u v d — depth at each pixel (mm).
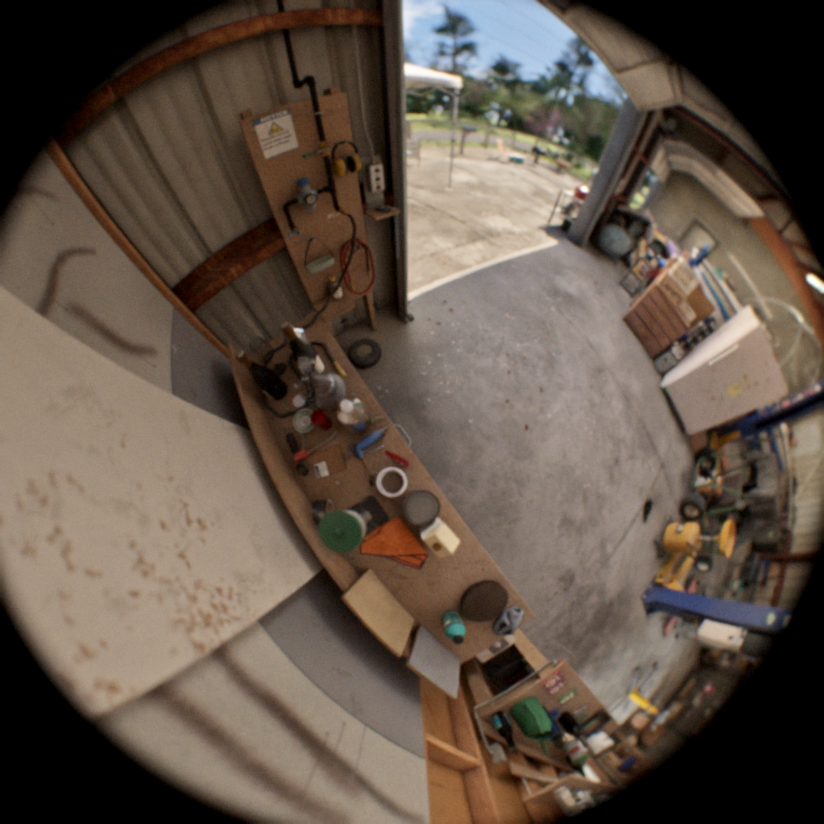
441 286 2258
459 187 3365
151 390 360
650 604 942
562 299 2241
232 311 1196
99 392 189
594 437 1708
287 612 415
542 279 2346
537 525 1510
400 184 883
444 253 2460
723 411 888
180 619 143
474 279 2300
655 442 1630
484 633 604
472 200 3109
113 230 226
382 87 396
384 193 1009
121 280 298
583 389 1862
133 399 287
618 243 2185
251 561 407
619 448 1653
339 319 1963
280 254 1110
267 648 261
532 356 1977
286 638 331
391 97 398
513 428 1771
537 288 2283
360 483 832
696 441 1543
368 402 929
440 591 688
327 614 548
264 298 1299
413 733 218
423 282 2278
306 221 868
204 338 881
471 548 741
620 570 1237
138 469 241
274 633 316
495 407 1830
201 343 830
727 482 794
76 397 129
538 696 407
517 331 2067
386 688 379
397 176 842
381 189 878
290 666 258
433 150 5014
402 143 629
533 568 1390
